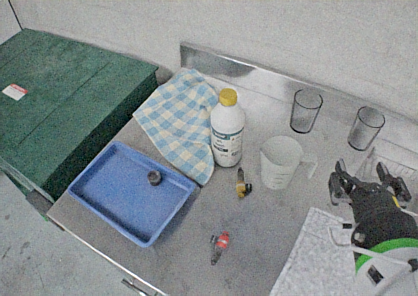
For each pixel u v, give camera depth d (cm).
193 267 56.7
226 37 81.3
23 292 131.5
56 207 65.1
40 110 85.9
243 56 83.3
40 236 151.9
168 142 76.1
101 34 107.1
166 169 67.8
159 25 90.1
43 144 77.3
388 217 35.7
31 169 72.0
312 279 53.8
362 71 67.6
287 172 70.2
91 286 135.8
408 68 60.3
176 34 89.5
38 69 99.8
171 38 91.8
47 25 120.7
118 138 77.8
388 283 23.4
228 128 60.4
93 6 97.7
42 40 113.0
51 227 155.6
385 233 34.0
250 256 57.9
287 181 68.6
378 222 35.9
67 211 64.5
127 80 92.9
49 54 105.6
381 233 34.4
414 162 70.6
